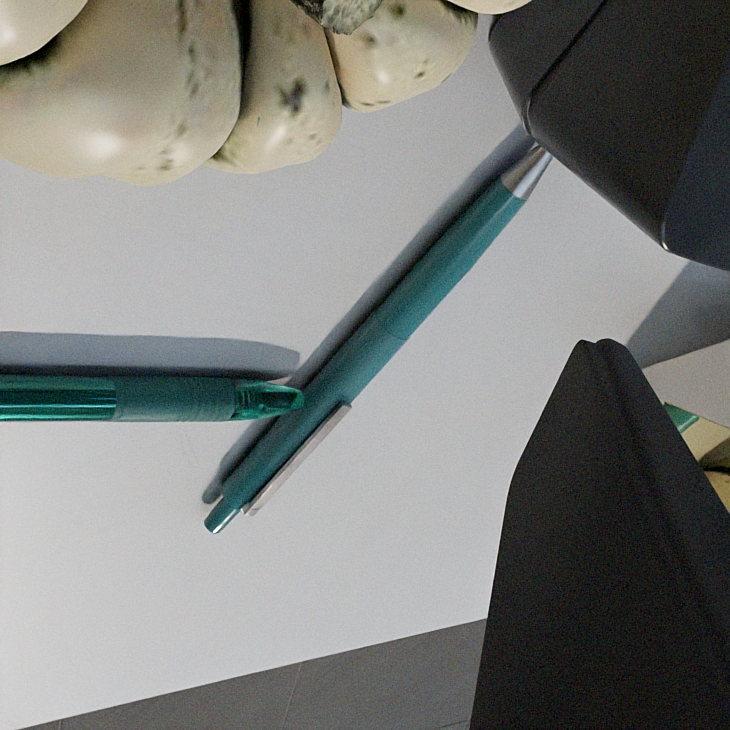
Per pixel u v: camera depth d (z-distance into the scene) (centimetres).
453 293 41.4
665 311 45.4
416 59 22.7
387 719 233.5
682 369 47.9
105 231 35.5
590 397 9.7
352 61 22.7
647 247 43.0
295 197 36.9
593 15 32.8
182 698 208.4
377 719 232.4
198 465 42.8
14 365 37.5
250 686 212.5
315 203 37.2
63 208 34.6
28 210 34.3
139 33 20.9
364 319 40.9
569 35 33.1
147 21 21.0
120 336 38.1
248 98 22.5
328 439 44.0
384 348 40.3
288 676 214.3
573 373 10.1
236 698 213.4
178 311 38.2
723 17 30.8
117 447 41.0
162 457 42.0
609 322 44.8
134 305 37.5
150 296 37.5
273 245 37.7
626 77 32.1
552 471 10.0
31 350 37.4
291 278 38.8
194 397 39.3
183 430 41.5
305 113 22.6
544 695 9.3
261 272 38.3
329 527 47.2
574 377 10.1
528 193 38.3
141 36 20.9
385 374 42.9
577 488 9.6
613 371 9.8
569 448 9.8
